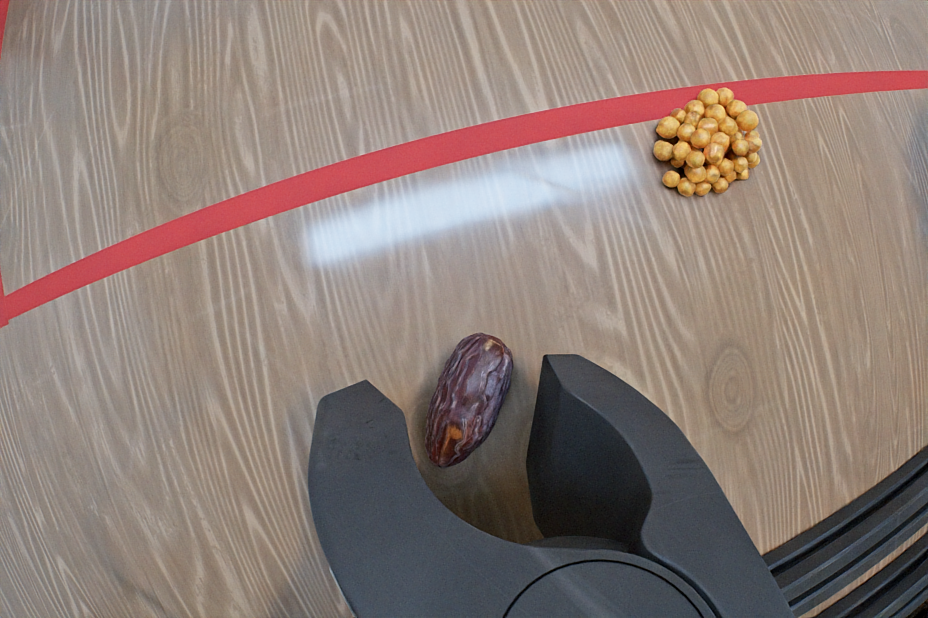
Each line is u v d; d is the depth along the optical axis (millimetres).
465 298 175
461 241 175
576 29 179
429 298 174
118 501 163
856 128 189
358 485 81
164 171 167
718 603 57
